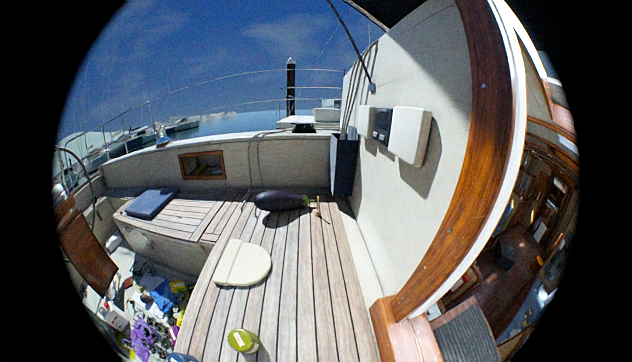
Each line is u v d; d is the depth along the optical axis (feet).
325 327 0.999
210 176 3.088
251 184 3.102
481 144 0.370
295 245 1.924
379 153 1.614
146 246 1.989
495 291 2.585
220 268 1.387
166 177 3.021
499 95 0.227
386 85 1.288
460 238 0.469
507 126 0.231
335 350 0.788
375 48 1.328
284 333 0.926
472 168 0.428
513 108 0.187
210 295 1.127
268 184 3.280
